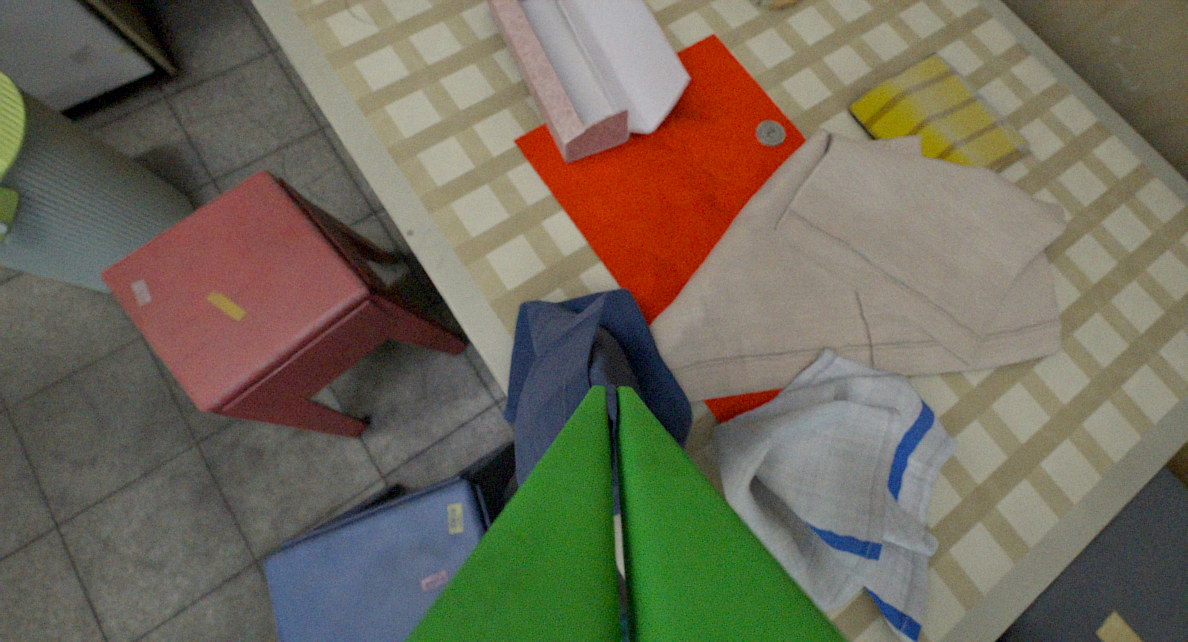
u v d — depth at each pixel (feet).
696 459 0.942
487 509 1.882
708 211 1.082
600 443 0.257
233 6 3.932
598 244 1.041
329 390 3.211
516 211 1.050
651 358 0.922
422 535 1.757
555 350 0.530
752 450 0.793
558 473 0.229
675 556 0.182
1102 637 1.456
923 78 1.201
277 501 3.015
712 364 0.969
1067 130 1.224
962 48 1.268
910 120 1.113
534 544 0.185
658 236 1.056
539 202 1.059
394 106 1.094
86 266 2.838
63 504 2.922
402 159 1.061
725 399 0.974
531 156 1.084
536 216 1.050
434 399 3.247
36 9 2.905
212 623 2.822
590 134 1.020
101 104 3.620
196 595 2.852
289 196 2.077
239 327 1.899
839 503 0.865
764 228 1.015
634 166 1.097
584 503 0.209
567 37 1.169
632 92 1.133
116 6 3.346
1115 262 1.132
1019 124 1.217
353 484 3.073
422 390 3.257
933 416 0.948
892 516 0.894
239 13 3.919
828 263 1.015
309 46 1.119
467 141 1.085
